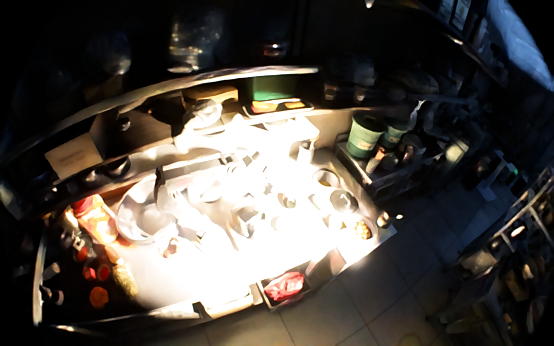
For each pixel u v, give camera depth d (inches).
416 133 74.16
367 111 55.88
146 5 16.99
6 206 10.11
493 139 108.76
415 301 57.80
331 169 53.12
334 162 55.18
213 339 46.79
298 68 22.54
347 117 54.22
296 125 32.60
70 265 24.05
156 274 28.27
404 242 74.90
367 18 32.69
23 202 12.96
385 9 31.68
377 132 48.12
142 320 38.48
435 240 76.14
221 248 33.45
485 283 37.43
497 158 117.49
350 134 55.00
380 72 46.22
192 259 31.30
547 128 64.73
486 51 40.87
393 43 40.03
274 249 34.48
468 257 56.31
